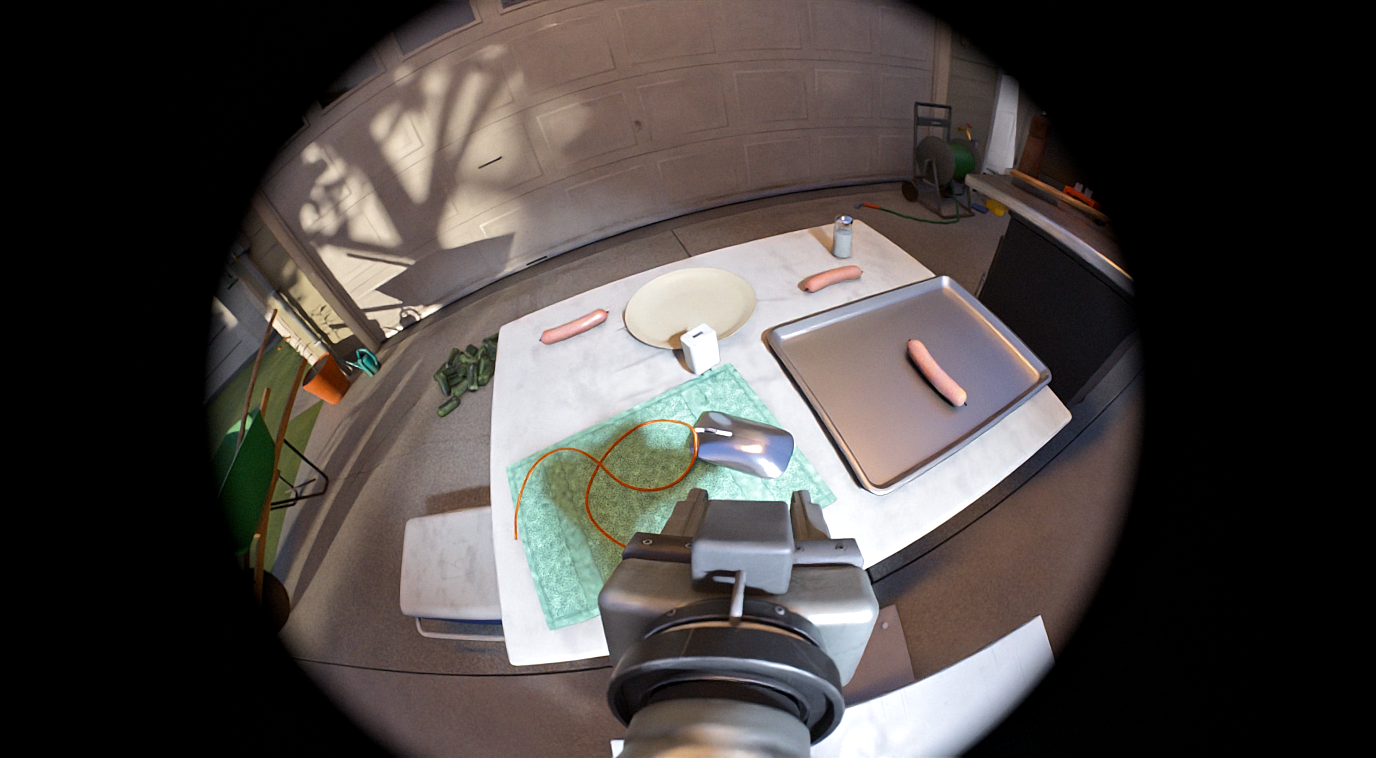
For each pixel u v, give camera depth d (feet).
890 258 1.854
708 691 0.218
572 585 1.071
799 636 0.268
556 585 1.077
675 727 0.179
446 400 5.219
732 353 1.596
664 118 5.540
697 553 0.339
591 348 1.799
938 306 1.538
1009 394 1.143
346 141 3.638
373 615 2.999
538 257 7.249
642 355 1.695
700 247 6.423
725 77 5.016
